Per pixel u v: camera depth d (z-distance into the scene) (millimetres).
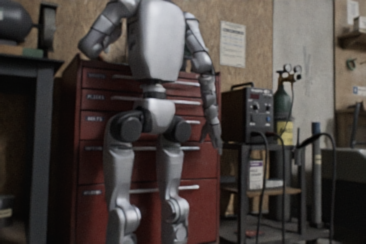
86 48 1110
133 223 1068
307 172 2519
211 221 1505
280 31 2451
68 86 1428
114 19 1105
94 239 1253
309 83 2574
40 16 1344
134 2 1115
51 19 1233
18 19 1178
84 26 1766
